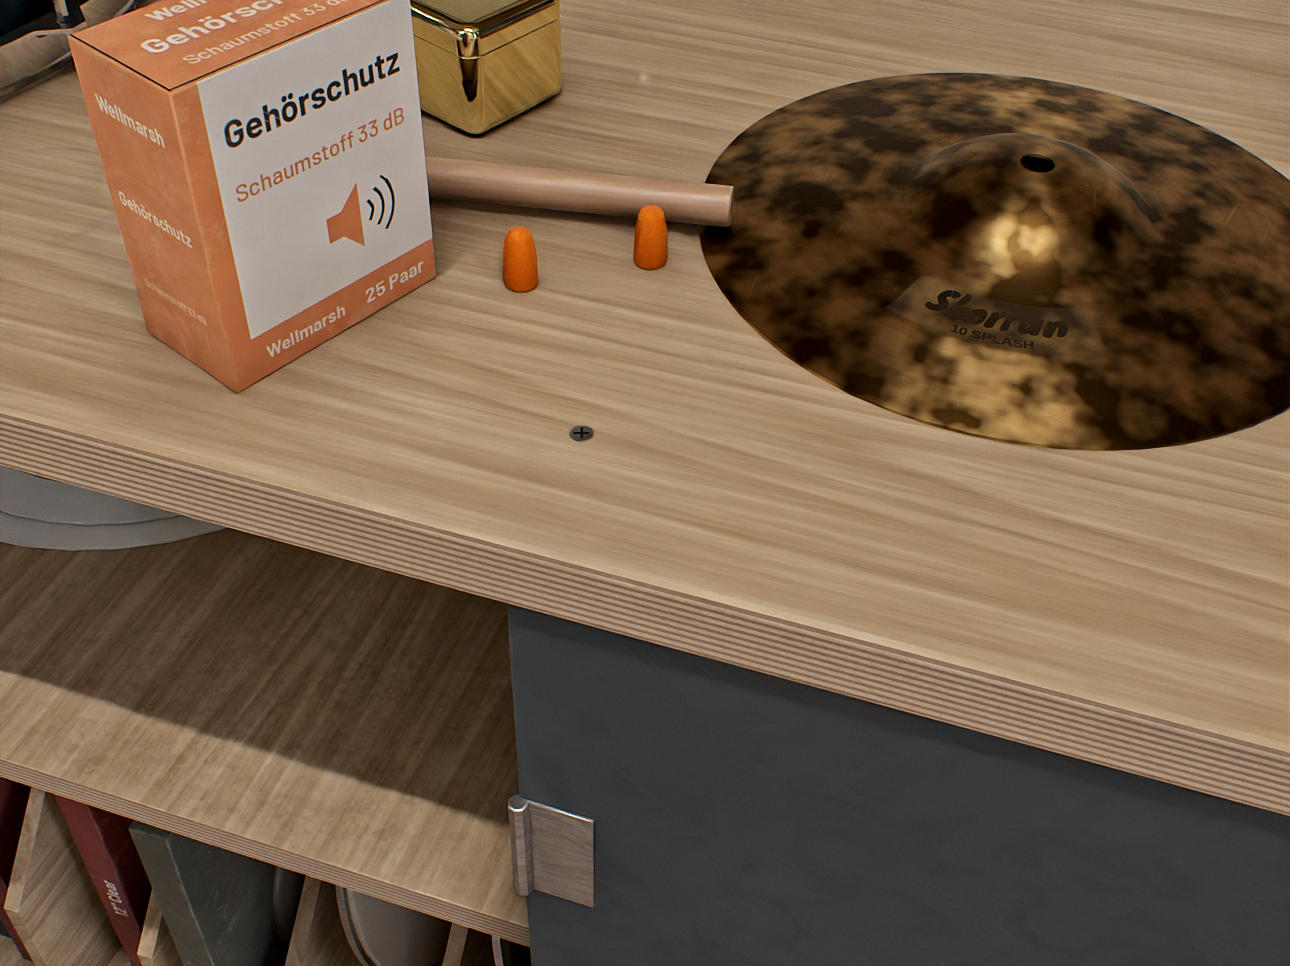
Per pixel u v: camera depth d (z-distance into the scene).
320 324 0.492
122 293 0.515
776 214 0.554
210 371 0.481
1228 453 0.473
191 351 0.483
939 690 0.413
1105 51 0.679
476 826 0.684
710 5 0.699
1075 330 0.501
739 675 0.445
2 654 0.750
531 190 0.548
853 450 0.468
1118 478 0.462
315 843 0.675
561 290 0.526
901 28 0.689
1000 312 0.506
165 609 0.776
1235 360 0.500
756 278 0.529
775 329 0.510
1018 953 0.497
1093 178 0.540
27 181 0.566
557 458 0.460
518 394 0.482
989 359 0.493
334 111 0.452
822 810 0.478
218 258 0.443
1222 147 0.610
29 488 0.835
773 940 0.541
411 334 0.504
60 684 0.737
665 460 0.461
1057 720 0.406
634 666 0.458
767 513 0.445
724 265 0.537
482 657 0.759
